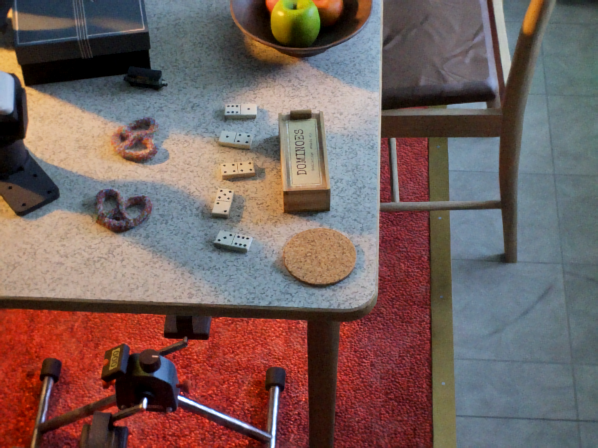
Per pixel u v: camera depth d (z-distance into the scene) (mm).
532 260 2817
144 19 2067
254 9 2158
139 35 2053
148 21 2191
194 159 1993
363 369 2643
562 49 3237
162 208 1931
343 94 2080
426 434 2547
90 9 2083
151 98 2076
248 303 1820
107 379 2341
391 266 2809
